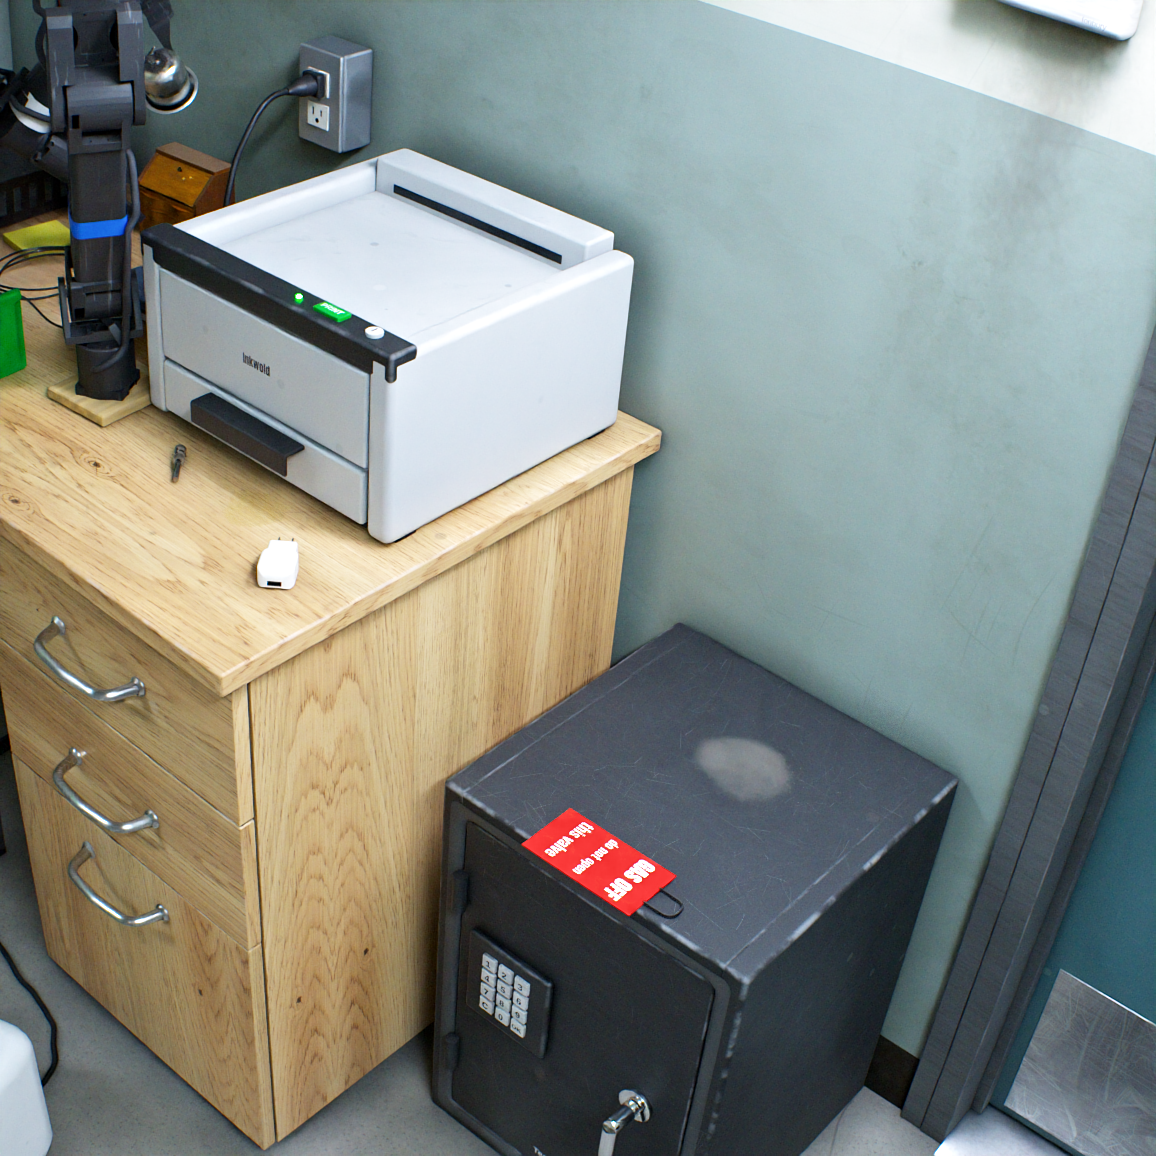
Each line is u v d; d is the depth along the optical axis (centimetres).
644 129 162.1
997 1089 194.5
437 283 161.7
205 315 158.2
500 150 175.9
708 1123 157.1
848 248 152.3
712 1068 152.8
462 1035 181.1
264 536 154.9
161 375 167.9
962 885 175.4
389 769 166.4
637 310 172.6
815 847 158.9
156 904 171.3
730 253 161.6
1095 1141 187.0
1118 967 174.6
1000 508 153.0
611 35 159.8
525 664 178.2
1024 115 134.9
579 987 162.0
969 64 136.2
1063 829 162.5
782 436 166.8
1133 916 170.5
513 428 161.5
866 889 159.9
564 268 165.9
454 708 170.9
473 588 163.8
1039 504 150.0
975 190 141.0
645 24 156.6
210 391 162.5
